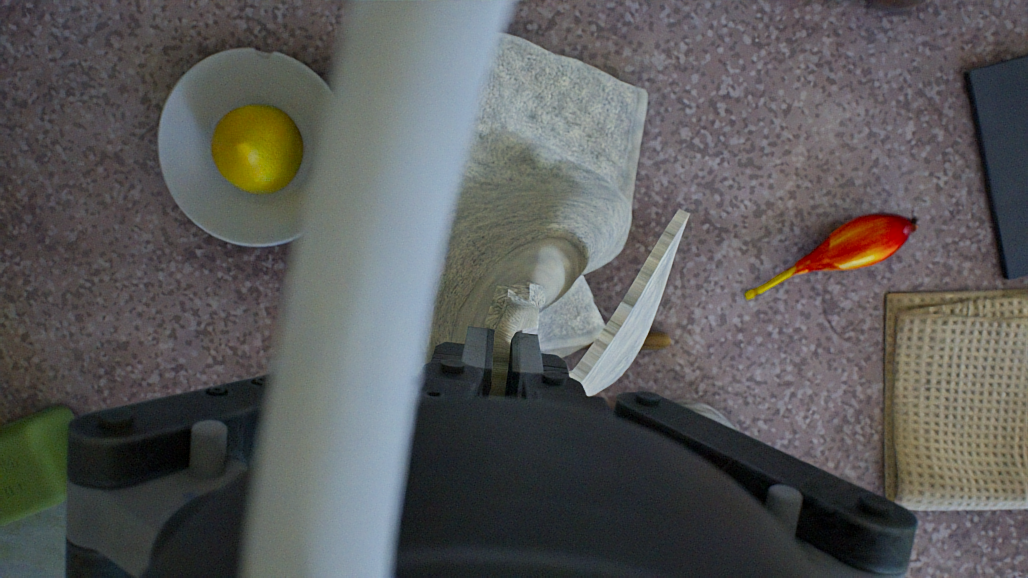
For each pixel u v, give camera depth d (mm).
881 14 536
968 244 552
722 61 539
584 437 69
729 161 546
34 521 570
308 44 537
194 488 120
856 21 536
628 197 543
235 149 500
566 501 56
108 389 561
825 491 129
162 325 557
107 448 115
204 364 560
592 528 53
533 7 535
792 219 550
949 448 559
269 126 511
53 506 569
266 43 537
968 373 556
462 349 199
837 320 558
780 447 567
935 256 553
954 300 553
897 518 123
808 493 127
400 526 52
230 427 130
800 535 128
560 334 532
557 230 291
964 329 550
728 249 552
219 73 527
